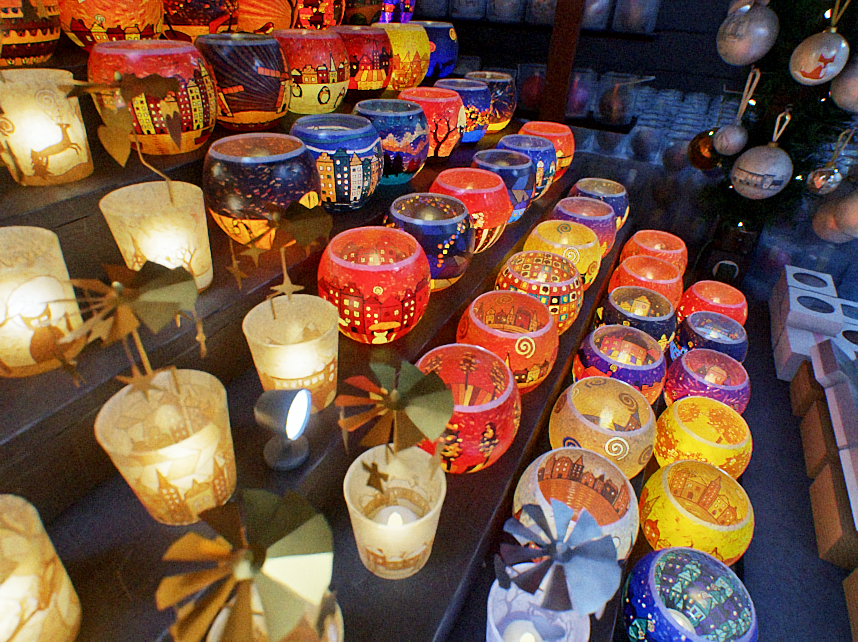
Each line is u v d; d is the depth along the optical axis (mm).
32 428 284
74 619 254
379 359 461
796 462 699
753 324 995
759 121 1003
